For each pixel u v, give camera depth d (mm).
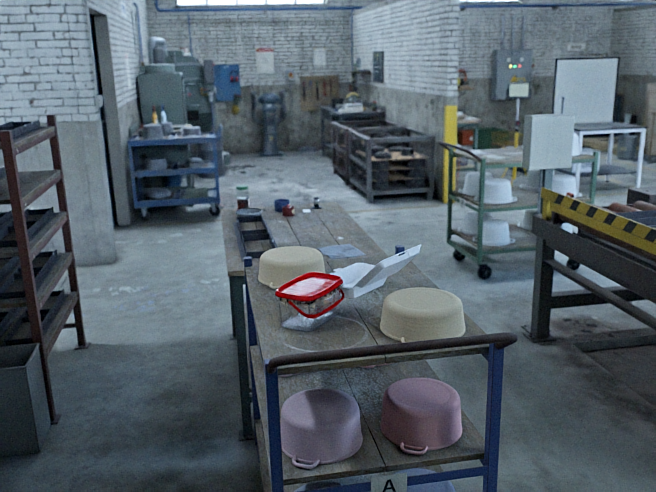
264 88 11681
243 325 2809
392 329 1780
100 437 2988
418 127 8233
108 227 5498
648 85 10157
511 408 3141
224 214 3717
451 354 1709
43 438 2953
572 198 3312
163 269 5384
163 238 6330
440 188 7599
